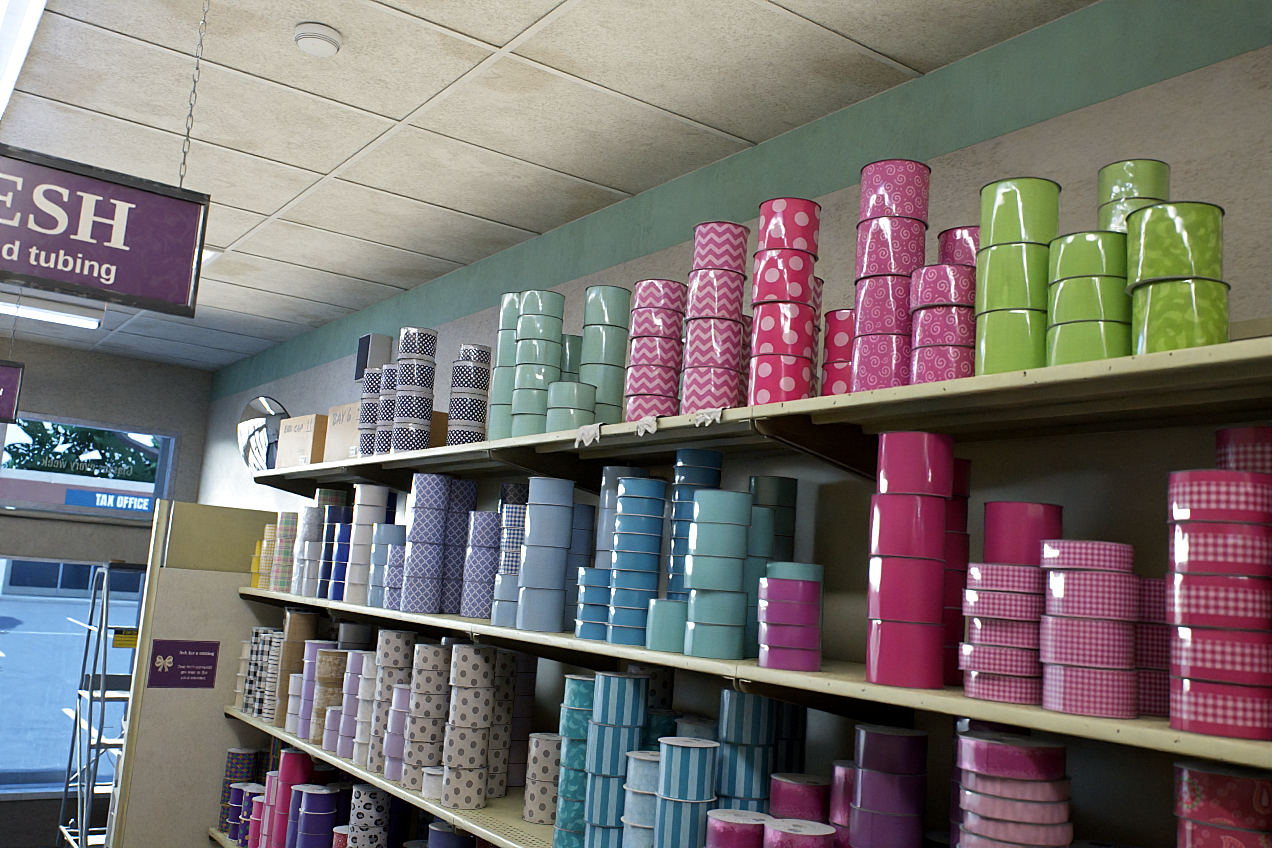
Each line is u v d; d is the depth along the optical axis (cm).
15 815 709.0
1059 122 237.2
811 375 232.1
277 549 441.1
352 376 564.5
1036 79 243.6
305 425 453.2
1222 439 161.5
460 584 350.0
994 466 221.6
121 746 675.6
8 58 288.0
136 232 189.4
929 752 224.5
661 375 248.9
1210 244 149.3
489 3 253.7
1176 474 146.4
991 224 174.8
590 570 255.7
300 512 423.0
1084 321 159.4
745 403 250.2
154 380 774.7
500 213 400.6
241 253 477.7
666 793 218.9
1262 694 137.3
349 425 407.0
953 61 264.1
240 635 468.6
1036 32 245.5
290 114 325.7
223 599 465.8
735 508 223.1
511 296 308.3
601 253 382.9
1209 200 207.5
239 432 605.4
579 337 309.4
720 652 218.6
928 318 182.6
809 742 251.8
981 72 256.6
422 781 315.1
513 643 298.2
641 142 326.4
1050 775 159.9
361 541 375.9
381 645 342.4
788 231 217.9
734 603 220.6
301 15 265.9
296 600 406.4
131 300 187.7
